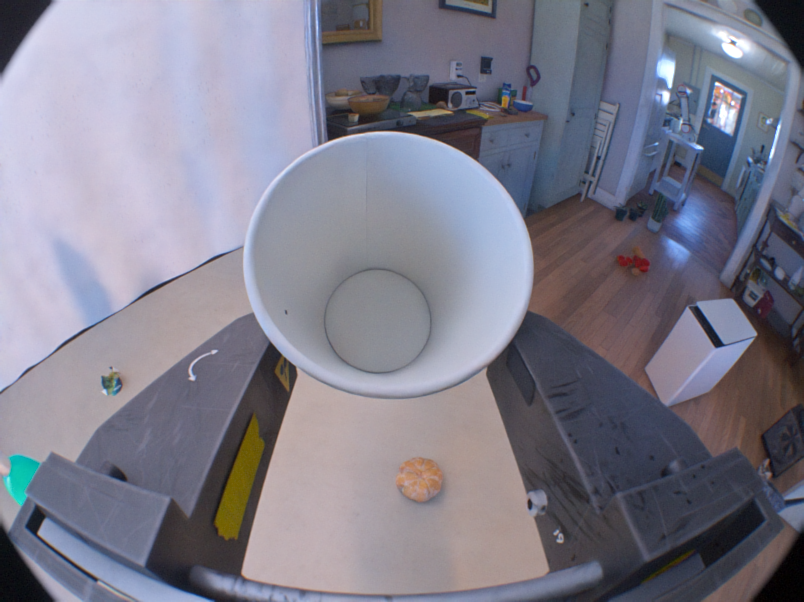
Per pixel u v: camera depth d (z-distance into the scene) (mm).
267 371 83
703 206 3181
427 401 517
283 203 98
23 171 313
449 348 123
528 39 1794
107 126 430
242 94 604
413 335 168
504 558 337
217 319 631
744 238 1693
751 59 1800
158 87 465
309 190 106
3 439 311
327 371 78
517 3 1540
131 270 634
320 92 686
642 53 1722
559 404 65
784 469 734
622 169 2452
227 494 52
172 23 394
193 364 75
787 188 1183
